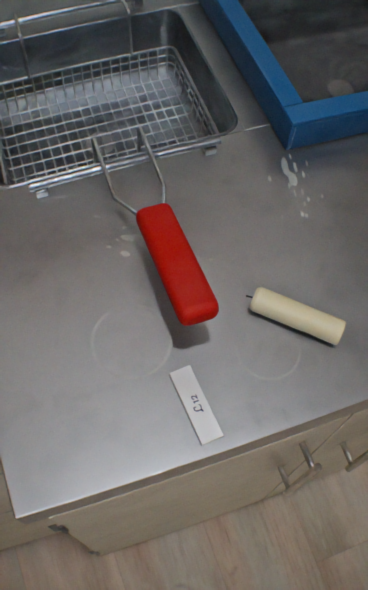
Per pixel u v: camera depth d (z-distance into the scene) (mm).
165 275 434
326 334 466
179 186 544
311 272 510
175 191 542
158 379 460
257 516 1224
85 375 459
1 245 508
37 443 433
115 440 437
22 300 485
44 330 474
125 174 548
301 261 514
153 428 443
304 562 1184
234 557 1184
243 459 625
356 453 1005
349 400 459
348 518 1228
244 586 1158
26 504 412
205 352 472
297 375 467
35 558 1162
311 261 515
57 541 1181
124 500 604
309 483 1260
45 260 503
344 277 509
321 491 1253
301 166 563
